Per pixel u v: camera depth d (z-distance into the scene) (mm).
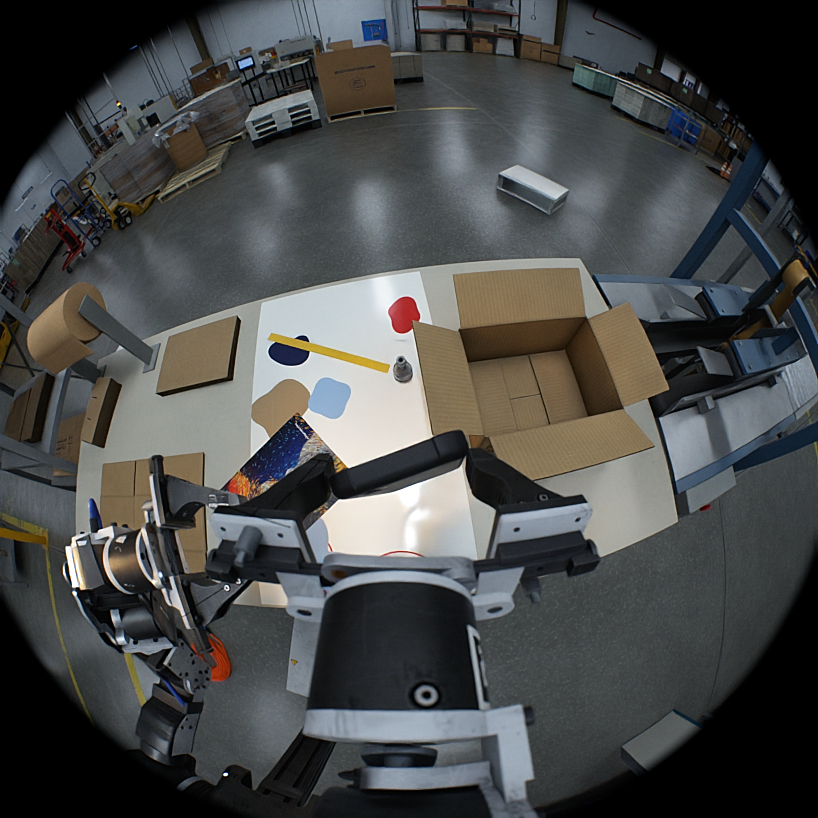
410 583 84
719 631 775
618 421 447
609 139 2802
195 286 1992
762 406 550
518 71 5177
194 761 139
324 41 6922
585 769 592
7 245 4333
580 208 2010
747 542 948
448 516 568
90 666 886
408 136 2664
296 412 671
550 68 6486
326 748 281
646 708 708
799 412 506
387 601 78
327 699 53
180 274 2091
